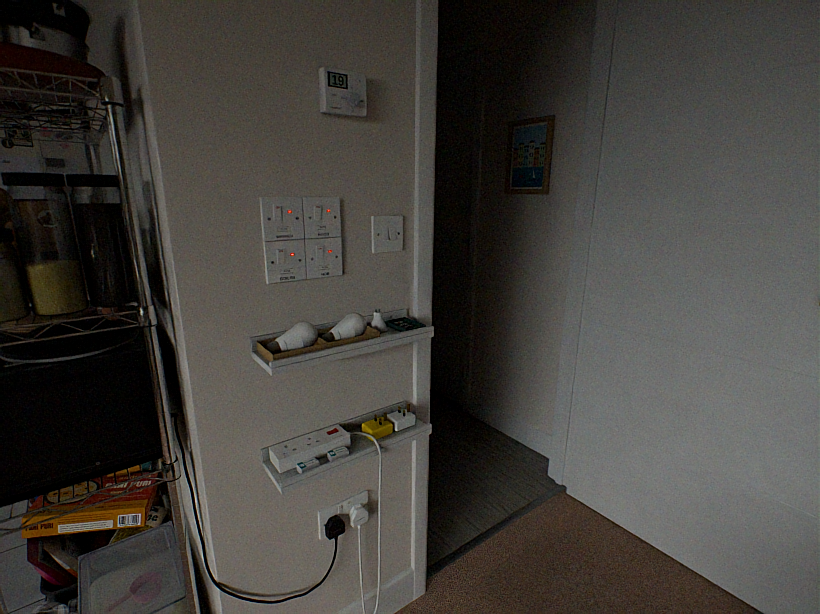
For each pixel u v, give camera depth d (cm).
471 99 227.2
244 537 102.2
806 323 119.3
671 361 149.3
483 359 249.8
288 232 91.7
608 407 171.0
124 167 78.7
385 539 131.1
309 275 96.7
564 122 187.2
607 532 172.5
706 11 126.4
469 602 142.7
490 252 232.8
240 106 81.8
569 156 187.8
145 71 72.5
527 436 230.0
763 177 121.9
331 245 98.3
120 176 78.8
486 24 211.9
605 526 175.6
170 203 78.4
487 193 228.1
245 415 95.8
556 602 142.8
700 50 129.0
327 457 101.0
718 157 129.6
